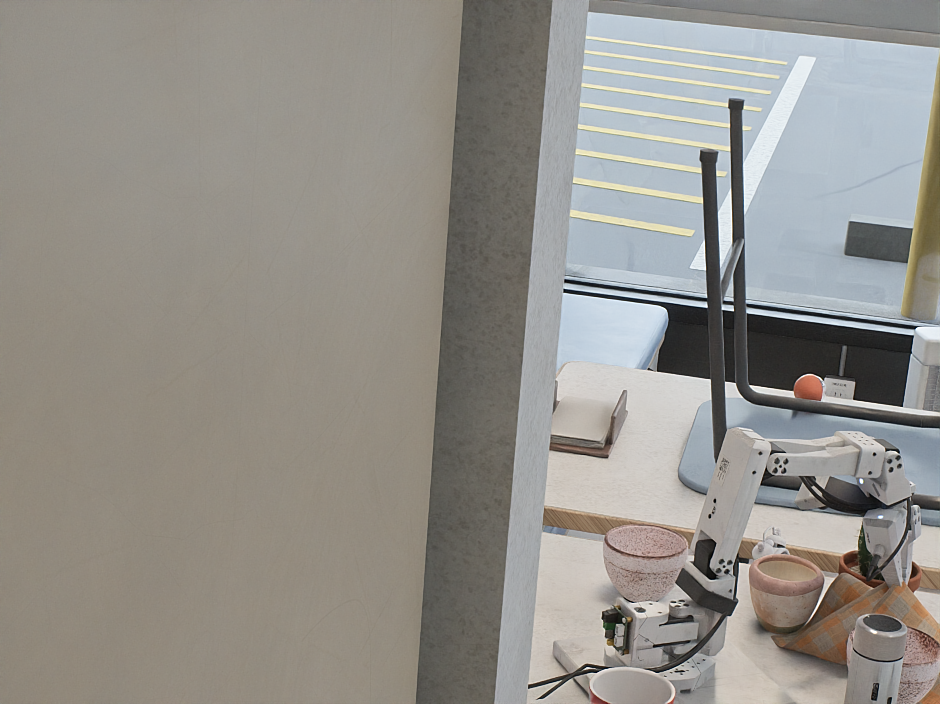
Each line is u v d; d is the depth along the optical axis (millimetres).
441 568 952
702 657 1955
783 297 6121
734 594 1894
